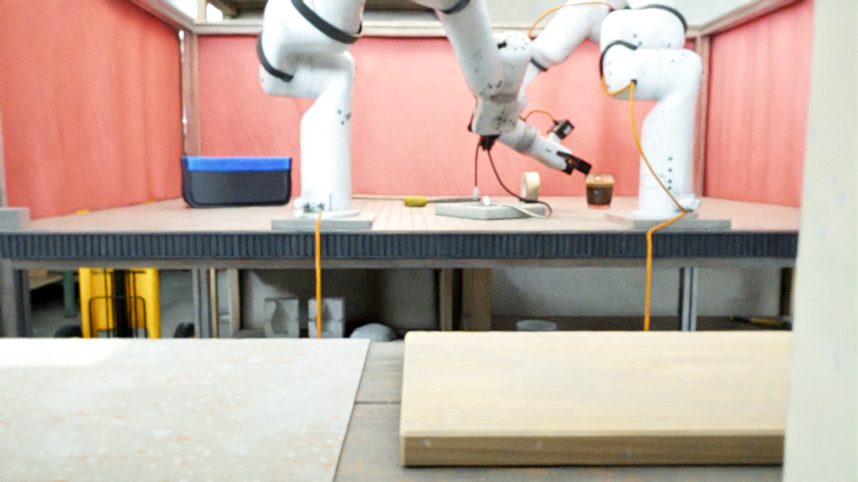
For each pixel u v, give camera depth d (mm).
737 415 338
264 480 303
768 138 1977
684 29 1326
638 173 2438
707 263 1233
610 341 478
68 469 313
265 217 1458
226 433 355
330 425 366
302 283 3305
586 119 2416
